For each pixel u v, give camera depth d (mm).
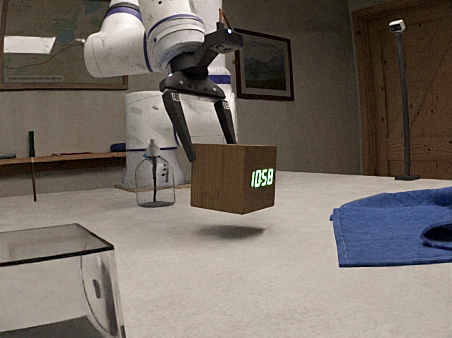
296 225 543
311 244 436
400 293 265
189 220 618
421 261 322
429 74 2346
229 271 358
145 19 589
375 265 336
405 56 2512
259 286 314
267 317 252
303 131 2437
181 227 567
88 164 1608
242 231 525
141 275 352
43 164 1488
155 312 267
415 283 280
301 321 241
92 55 704
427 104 2404
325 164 2577
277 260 385
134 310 270
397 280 293
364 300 263
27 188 1463
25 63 1431
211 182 493
